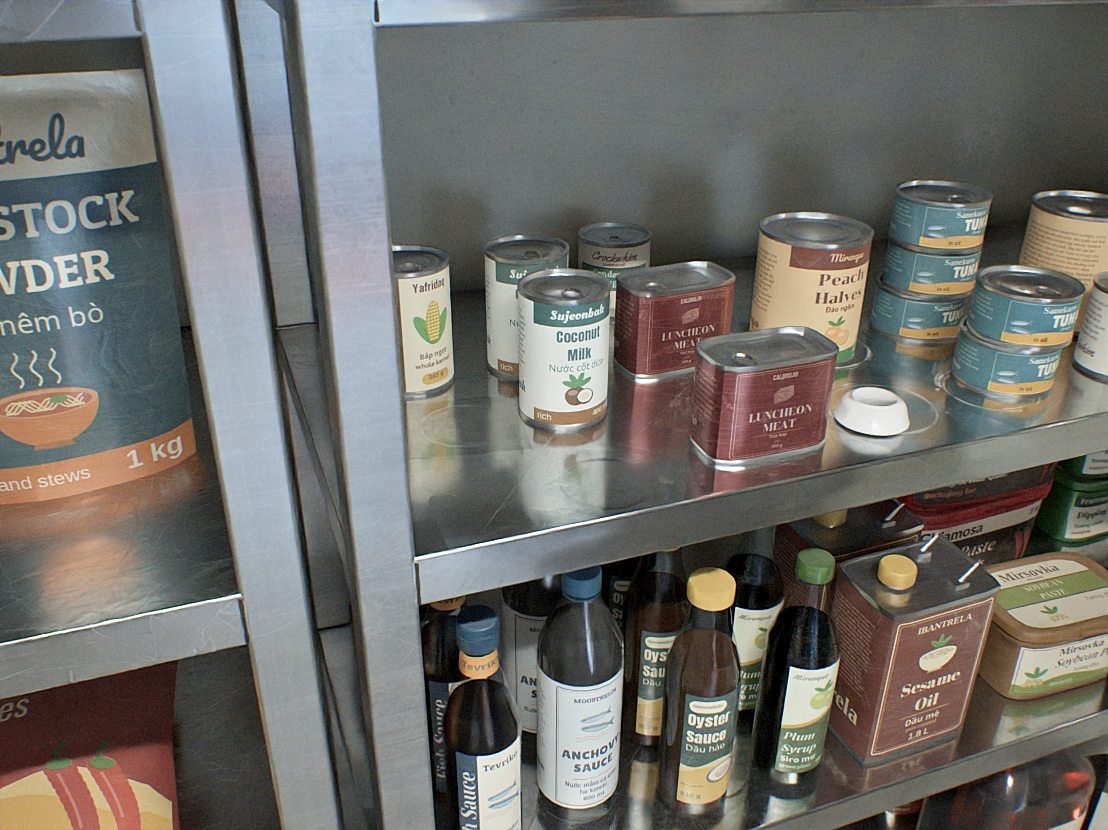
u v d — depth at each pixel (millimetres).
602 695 841
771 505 728
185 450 743
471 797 802
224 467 561
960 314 951
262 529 587
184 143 479
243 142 489
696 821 913
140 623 586
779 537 1051
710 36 1051
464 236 1052
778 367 713
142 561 630
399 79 957
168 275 689
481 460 746
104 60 861
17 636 566
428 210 1025
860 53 1125
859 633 940
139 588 606
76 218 634
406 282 793
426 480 720
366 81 496
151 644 594
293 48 492
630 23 1014
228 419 549
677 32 1036
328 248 527
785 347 744
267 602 610
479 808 807
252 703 1043
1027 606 1042
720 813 921
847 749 991
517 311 841
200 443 766
